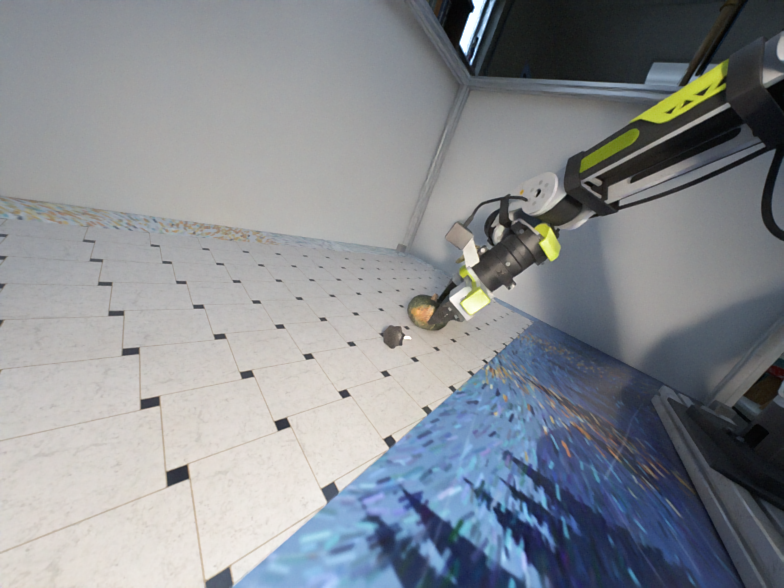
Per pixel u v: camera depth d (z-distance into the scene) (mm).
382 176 836
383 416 232
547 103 786
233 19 435
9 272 231
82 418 151
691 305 632
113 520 119
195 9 400
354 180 762
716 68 194
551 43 2289
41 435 138
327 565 133
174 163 461
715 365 614
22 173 353
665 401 465
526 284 843
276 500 148
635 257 687
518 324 673
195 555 119
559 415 345
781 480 265
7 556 101
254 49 471
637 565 193
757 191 567
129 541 115
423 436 232
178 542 120
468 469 217
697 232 621
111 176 413
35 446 133
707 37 814
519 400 344
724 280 600
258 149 546
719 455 301
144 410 167
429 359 352
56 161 369
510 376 398
